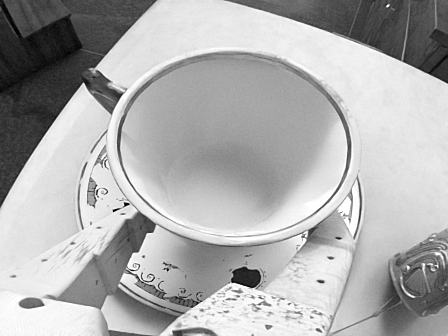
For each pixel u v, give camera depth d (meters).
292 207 0.105
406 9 0.631
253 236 0.078
